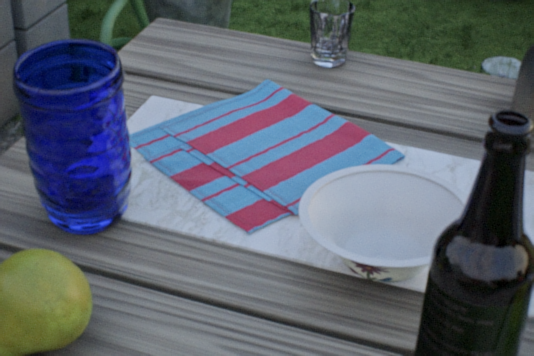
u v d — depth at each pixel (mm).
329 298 687
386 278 675
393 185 734
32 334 599
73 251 727
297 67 994
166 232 750
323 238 660
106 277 717
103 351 636
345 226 723
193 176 809
